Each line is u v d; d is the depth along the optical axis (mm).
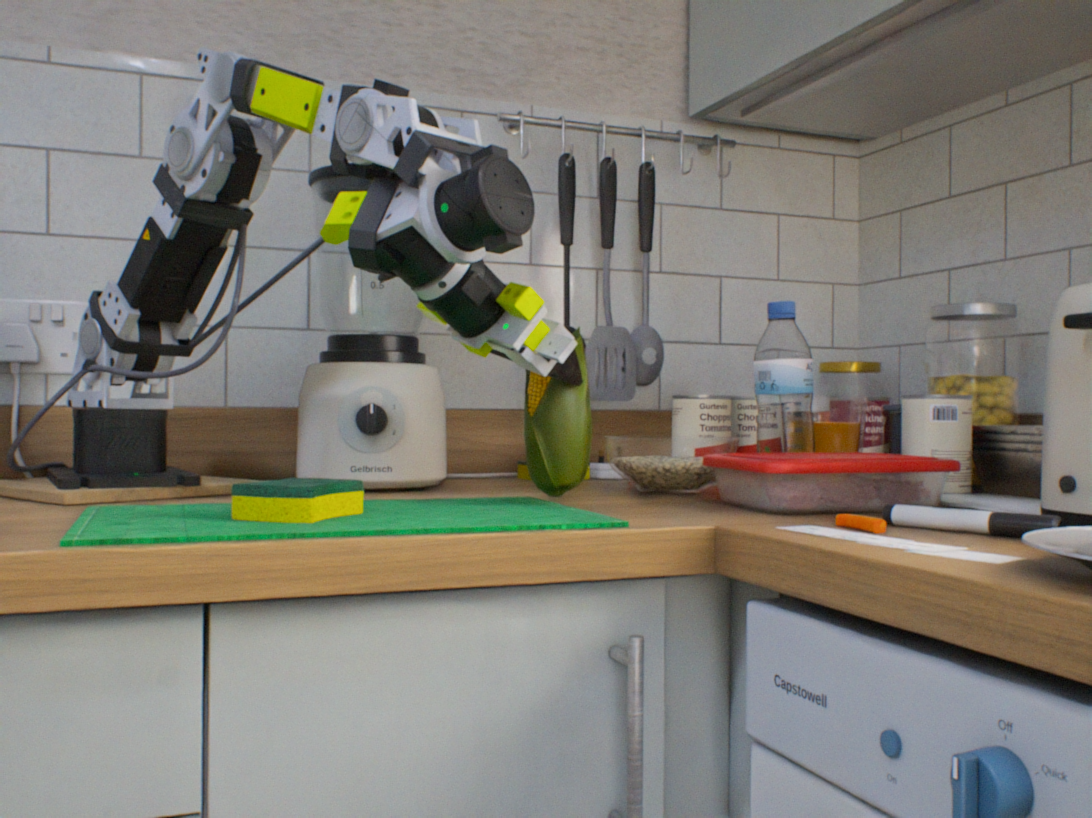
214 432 1245
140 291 987
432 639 746
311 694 714
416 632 741
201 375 1254
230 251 1266
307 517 756
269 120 918
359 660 726
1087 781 492
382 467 1086
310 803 714
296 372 1295
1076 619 491
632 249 1464
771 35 1268
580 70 1437
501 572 743
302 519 757
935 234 1447
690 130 1497
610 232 1382
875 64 1233
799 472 872
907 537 741
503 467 1379
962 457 1098
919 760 599
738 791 846
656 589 811
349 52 1321
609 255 1388
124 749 671
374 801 731
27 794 651
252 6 1277
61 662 657
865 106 1403
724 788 857
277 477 1272
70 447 1188
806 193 1570
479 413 1366
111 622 668
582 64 1438
